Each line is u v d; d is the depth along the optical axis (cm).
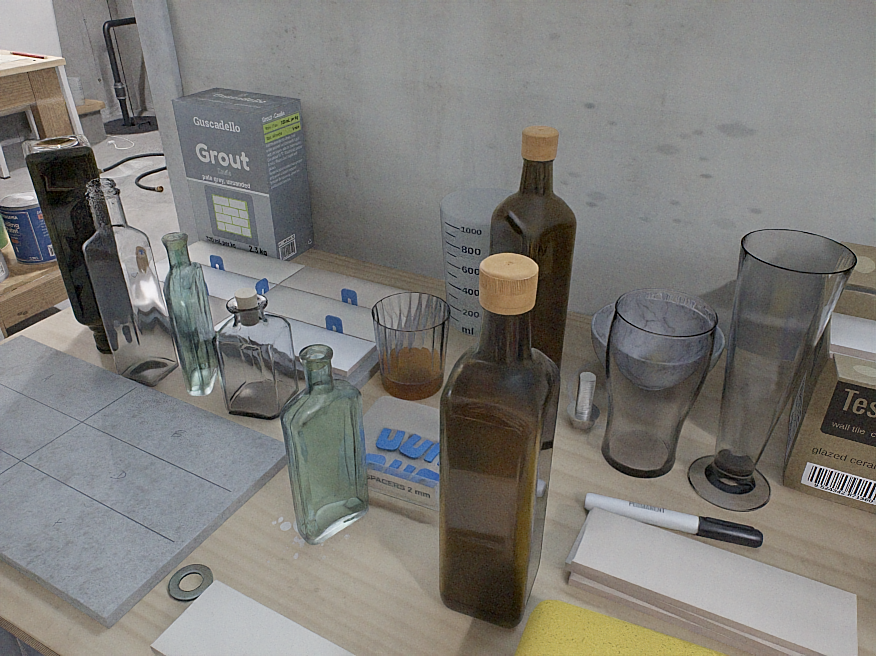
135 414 66.9
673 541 51.7
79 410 67.4
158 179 368.7
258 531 55.9
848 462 56.2
